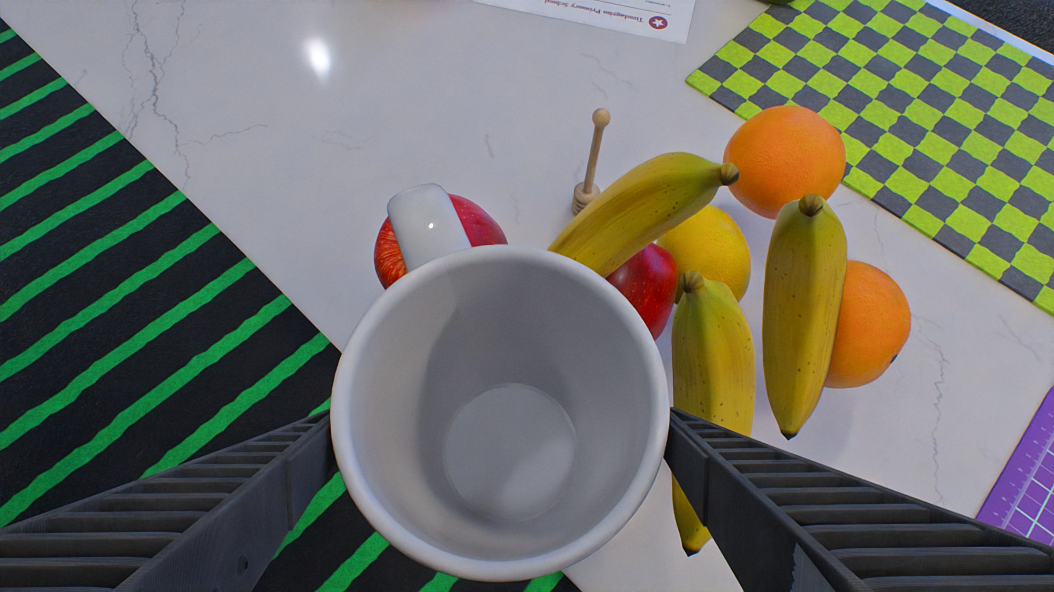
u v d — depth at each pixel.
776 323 0.334
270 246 0.507
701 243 0.402
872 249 0.519
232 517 0.109
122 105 0.573
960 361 0.474
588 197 0.504
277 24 0.626
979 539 0.098
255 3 0.640
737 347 0.272
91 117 0.561
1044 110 0.591
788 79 0.602
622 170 0.551
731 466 0.128
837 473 0.124
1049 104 0.594
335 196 0.532
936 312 0.493
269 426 0.435
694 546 0.319
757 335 0.480
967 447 0.444
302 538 0.403
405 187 0.537
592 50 0.619
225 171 0.541
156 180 0.531
